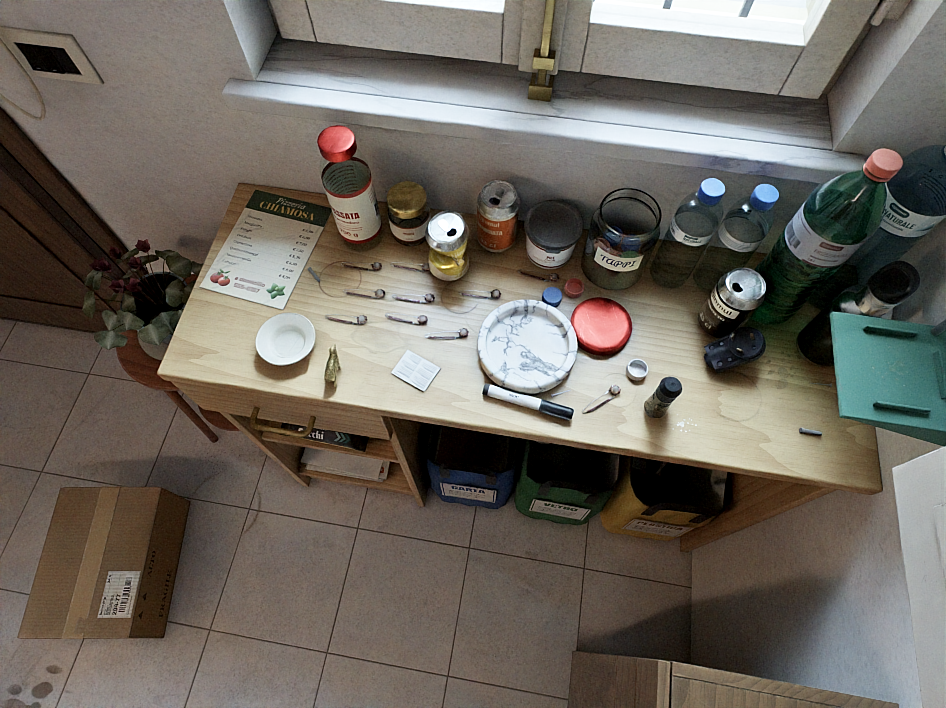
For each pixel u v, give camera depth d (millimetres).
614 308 940
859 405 695
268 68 866
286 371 914
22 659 1483
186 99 915
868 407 694
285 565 1574
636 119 820
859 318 744
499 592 1543
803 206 766
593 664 1140
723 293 848
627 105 831
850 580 878
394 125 843
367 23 809
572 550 1587
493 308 959
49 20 825
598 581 1554
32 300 1699
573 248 962
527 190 967
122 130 1004
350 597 1540
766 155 792
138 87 910
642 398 892
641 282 978
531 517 1616
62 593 1389
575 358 894
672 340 933
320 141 823
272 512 1634
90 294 1141
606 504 1523
